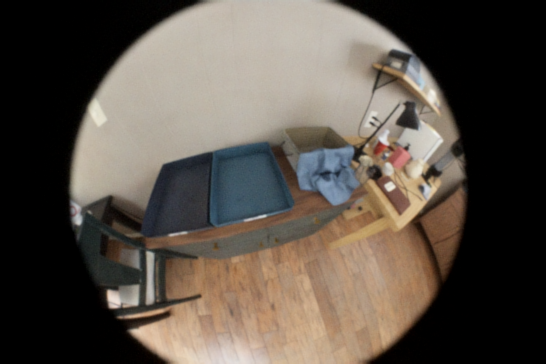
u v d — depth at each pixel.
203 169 0.486
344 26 0.177
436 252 0.617
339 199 0.398
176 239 0.313
